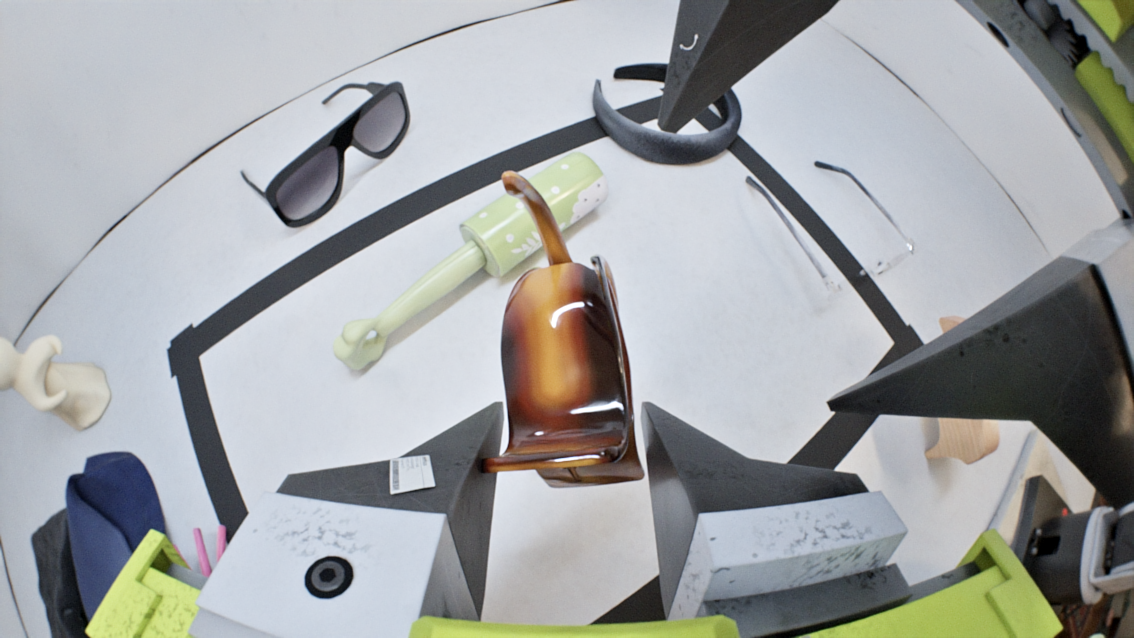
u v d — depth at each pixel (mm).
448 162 342
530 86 389
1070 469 286
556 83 394
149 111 247
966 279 361
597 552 242
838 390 295
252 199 315
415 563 56
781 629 54
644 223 333
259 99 341
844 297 328
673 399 282
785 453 274
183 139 305
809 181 376
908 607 53
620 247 323
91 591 137
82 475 164
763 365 297
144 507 202
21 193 150
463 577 72
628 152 362
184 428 236
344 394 263
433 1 381
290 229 306
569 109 379
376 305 288
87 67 149
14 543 134
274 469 238
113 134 225
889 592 56
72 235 246
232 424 244
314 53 342
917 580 241
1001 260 387
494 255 268
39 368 154
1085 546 162
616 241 324
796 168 381
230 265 289
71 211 230
